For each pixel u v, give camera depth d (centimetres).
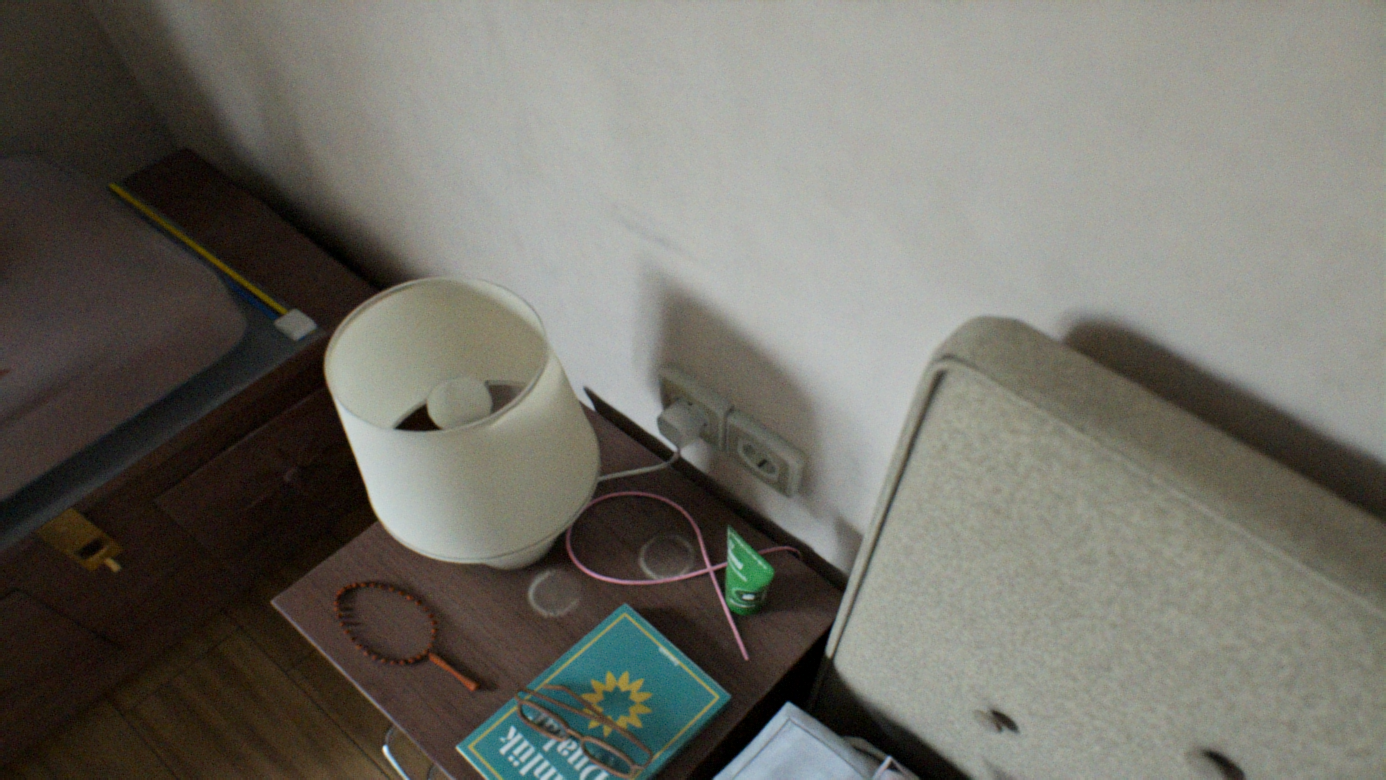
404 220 119.3
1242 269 46.4
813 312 73.1
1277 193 42.6
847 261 66.1
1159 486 47.9
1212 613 50.5
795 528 104.3
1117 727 64.8
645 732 90.6
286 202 148.8
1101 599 56.3
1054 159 49.2
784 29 55.3
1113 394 49.4
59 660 130.6
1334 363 46.6
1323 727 50.3
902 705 91.4
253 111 129.1
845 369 75.7
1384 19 35.5
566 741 89.0
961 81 49.7
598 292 96.3
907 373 70.5
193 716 147.4
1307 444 51.0
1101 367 50.4
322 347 128.8
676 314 88.4
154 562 132.9
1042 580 59.3
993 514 58.2
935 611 72.7
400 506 80.6
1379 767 49.5
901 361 69.9
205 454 127.3
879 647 85.9
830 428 83.8
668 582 101.8
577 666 94.1
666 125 69.3
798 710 93.4
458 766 91.2
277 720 147.2
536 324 81.1
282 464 138.5
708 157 68.5
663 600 100.7
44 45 144.9
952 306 62.1
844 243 64.9
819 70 55.7
